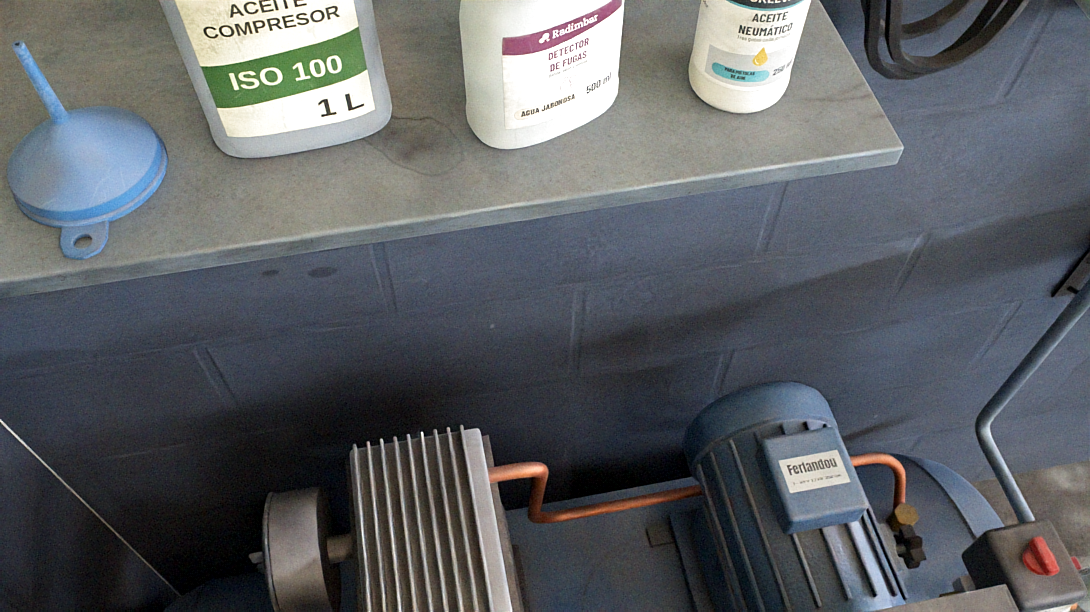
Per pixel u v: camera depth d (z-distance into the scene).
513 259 0.977
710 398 1.337
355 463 0.809
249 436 1.169
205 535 1.380
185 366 1.020
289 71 0.480
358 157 0.530
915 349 1.335
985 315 1.291
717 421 0.979
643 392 1.280
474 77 0.495
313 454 1.241
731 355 1.243
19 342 0.931
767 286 1.118
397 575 0.753
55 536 1.126
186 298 0.925
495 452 1.343
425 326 1.047
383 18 0.600
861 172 0.972
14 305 0.884
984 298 1.250
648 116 0.549
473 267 0.975
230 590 1.201
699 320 1.152
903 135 0.935
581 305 1.075
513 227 0.934
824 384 1.370
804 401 0.974
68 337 0.939
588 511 1.106
